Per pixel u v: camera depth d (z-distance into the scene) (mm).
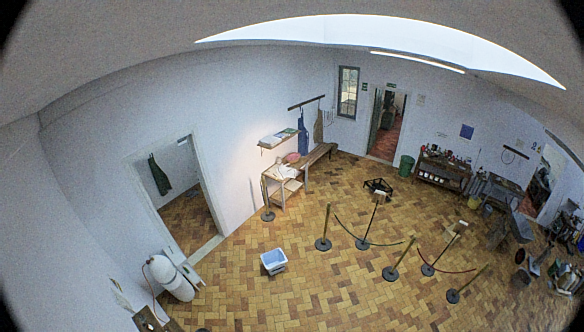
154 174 3419
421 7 293
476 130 3319
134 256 1859
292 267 2882
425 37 1620
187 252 3031
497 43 270
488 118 2979
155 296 2207
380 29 1891
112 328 571
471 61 1387
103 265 1174
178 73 1791
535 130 2055
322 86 4594
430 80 3559
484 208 3266
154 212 2048
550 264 1288
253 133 3181
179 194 4183
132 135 1586
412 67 3673
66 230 757
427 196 4094
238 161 3096
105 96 1191
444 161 3815
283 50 2927
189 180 4333
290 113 3862
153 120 1747
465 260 2510
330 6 456
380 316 2085
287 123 3888
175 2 267
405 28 1704
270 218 3733
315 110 4676
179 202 4127
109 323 584
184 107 2024
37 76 140
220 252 3089
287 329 2051
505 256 2228
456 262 2534
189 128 2175
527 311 971
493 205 3262
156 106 1722
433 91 3641
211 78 2181
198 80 2042
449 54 1544
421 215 3614
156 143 1859
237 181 3216
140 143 1693
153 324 968
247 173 3367
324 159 5583
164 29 473
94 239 1339
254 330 2024
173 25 461
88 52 298
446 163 3741
